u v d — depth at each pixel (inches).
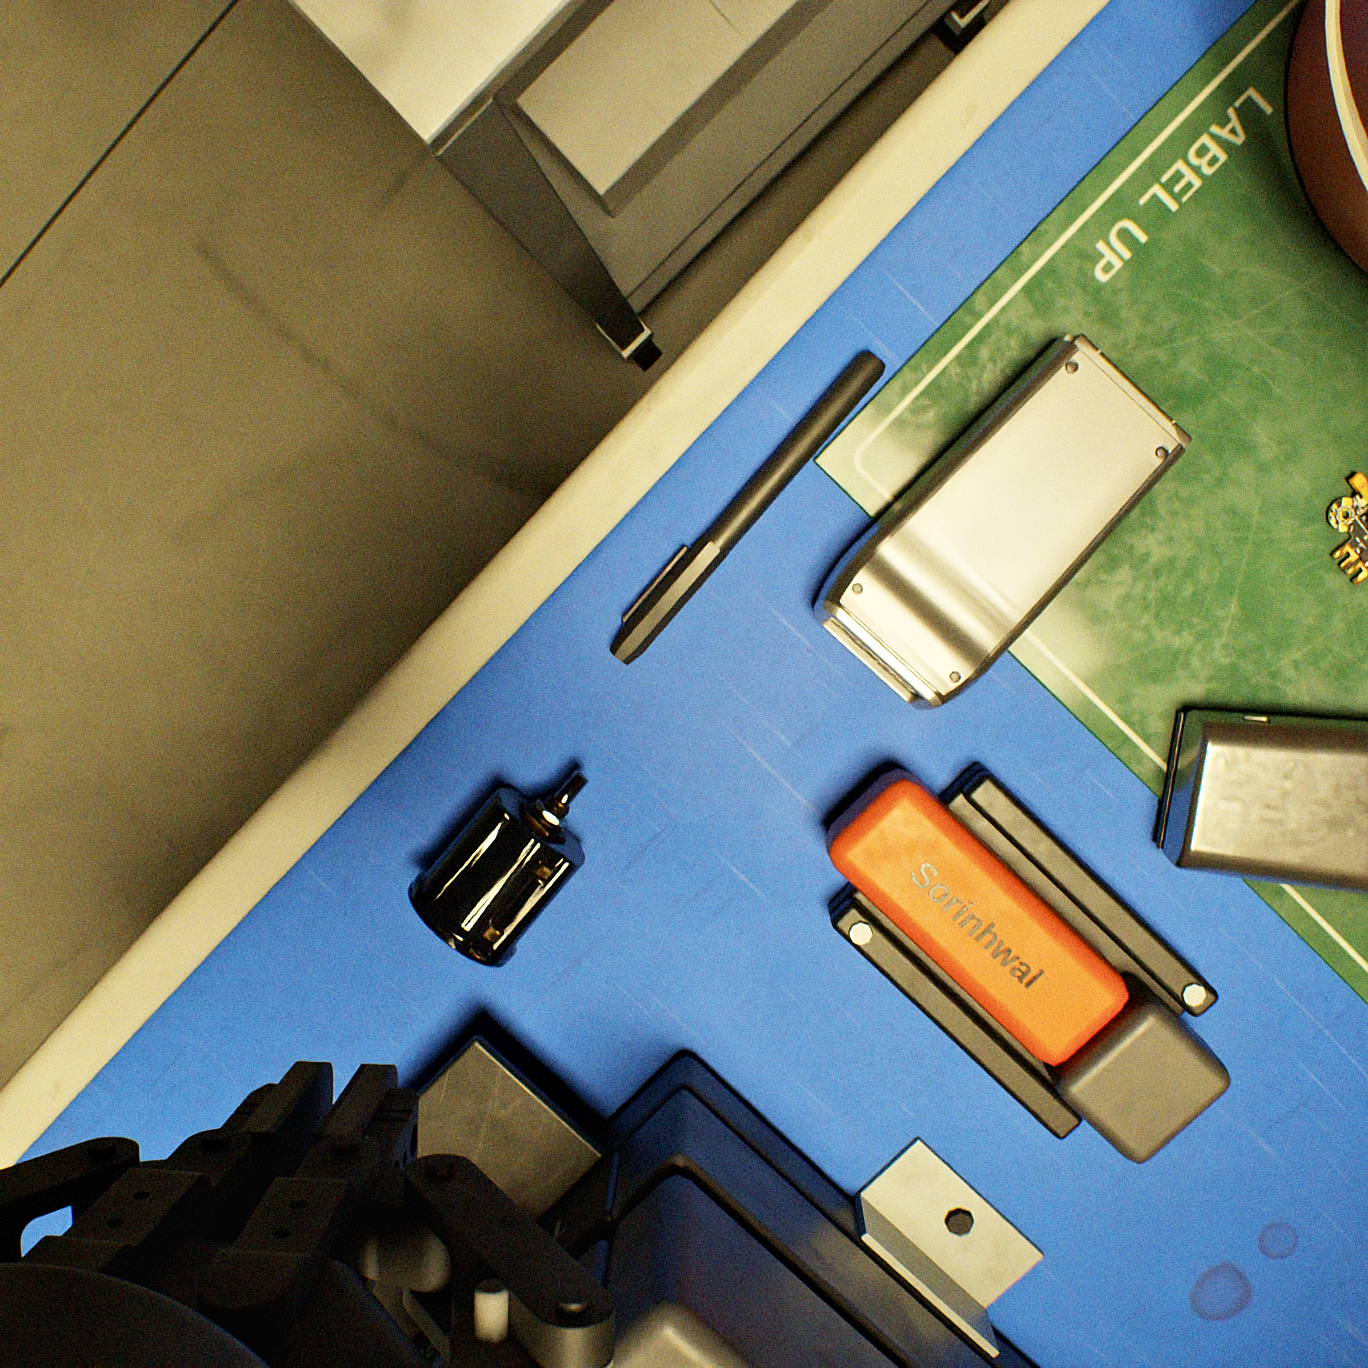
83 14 50.82
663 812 19.88
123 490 53.90
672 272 44.04
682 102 38.80
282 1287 7.15
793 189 51.10
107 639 54.95
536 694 19.64
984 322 18.43
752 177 43.47
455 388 52.77
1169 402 18.53
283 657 54.83
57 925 57.13
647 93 38.79
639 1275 15.17
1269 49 17.70
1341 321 18.26
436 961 20.39
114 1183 8.38
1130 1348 21.09
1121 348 18.43
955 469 17.61
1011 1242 20.72
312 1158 9.27
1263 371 18.41
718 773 19.75
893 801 18.10
